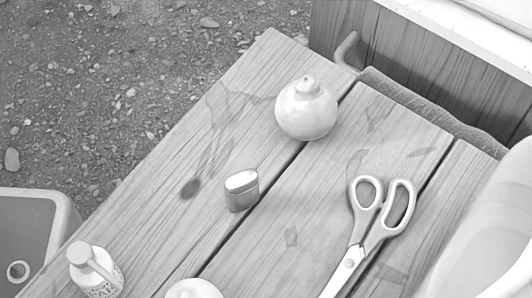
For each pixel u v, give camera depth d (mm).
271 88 744
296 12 1855
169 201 673
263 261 638
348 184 680
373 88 803
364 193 674
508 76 729
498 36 704
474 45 708
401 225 643
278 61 764
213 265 636
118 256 642
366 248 632
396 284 624
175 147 706
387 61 860
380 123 718
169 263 638
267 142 707
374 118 721
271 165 693
